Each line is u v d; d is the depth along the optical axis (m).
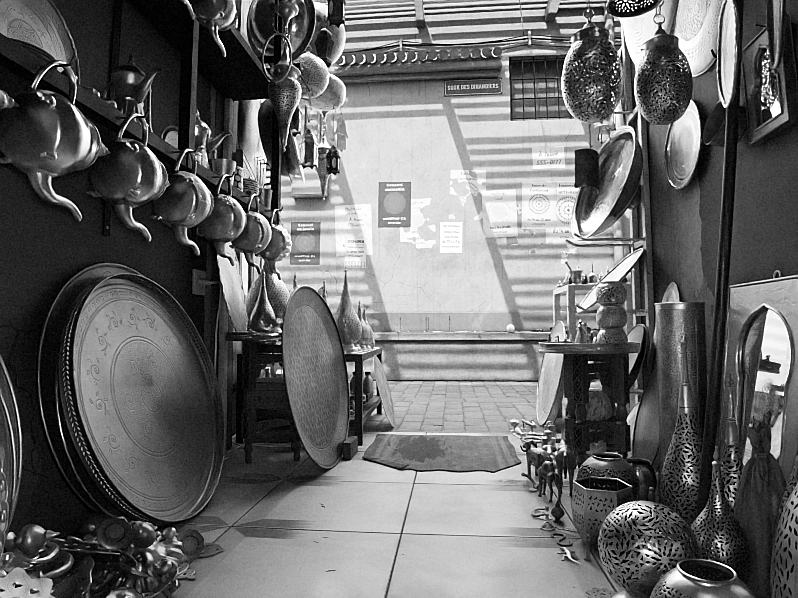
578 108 1.392
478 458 1.880
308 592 0.923
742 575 0.823
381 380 2.596
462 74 5.130
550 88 5.217
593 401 1.665
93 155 0.839
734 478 1.049
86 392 1.095
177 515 1.269
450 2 5.017
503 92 5.139
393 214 5.166
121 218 0.970
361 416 2.123
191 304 1.765
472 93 5.165
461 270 5.067
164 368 1.418
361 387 2.131
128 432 1.189
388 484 1.582
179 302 1.686
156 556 0.907
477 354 4.734
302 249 5.234
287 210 5.276
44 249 1.113
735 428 1.022
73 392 1.018
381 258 5.151
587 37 1.384
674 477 1.198
